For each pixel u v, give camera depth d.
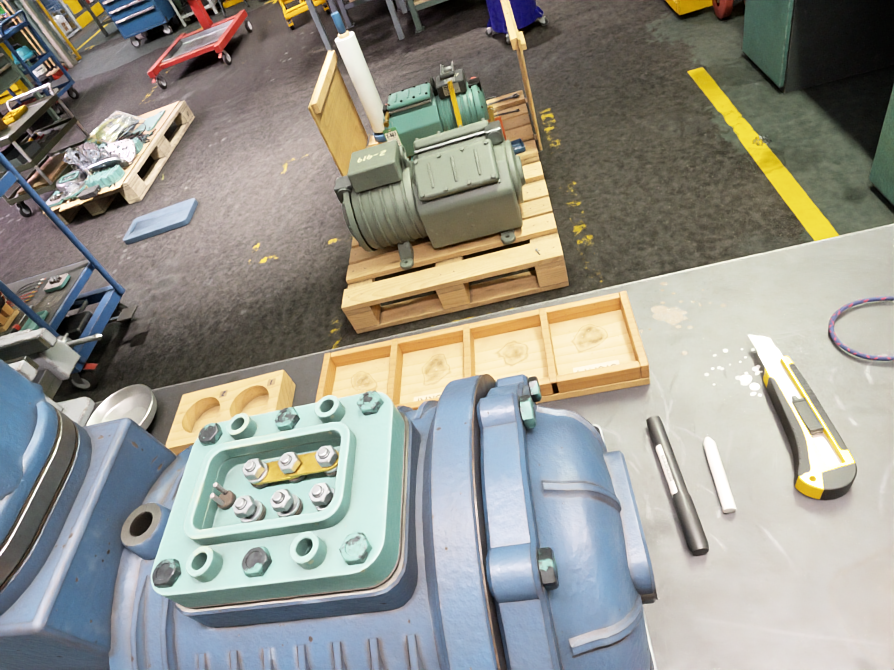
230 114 4.213
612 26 3.213
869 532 0.442
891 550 0.429
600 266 1.959
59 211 3.567
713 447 0.517
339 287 2.341
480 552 0.203
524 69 2.058
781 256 0.652
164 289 2.778
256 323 2.353
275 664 0.225
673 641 0.435
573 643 0.210
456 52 3.657
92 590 0.236
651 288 0.681
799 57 2.190
